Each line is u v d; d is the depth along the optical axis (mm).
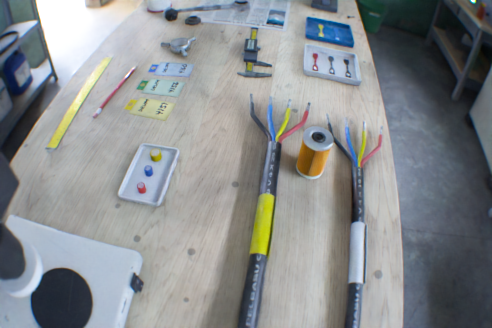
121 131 572
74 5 2986
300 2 960
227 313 389
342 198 502
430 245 1391
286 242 454
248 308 372
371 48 2471
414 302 1218
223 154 547
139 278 388
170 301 395
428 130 1891
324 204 495
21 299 337
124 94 636
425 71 2349
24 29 1603
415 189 1596
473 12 1677
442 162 1727
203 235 456
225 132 577
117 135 566
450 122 1967
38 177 501
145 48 747
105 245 401
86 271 375
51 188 489
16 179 235
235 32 802
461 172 1687
